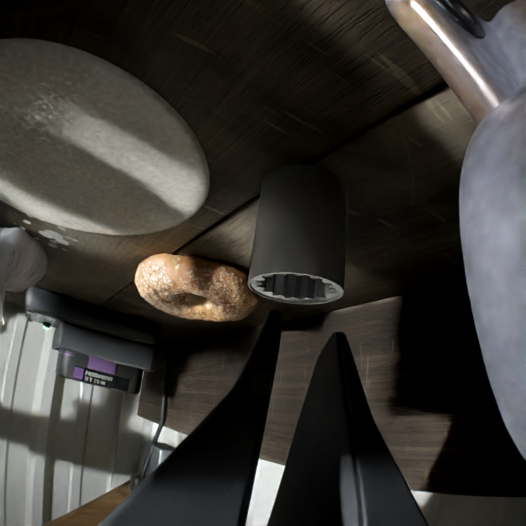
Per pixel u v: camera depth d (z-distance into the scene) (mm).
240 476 53
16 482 493
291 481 84
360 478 59
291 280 159
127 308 424
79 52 95
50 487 530
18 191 180
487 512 178
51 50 92
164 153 143
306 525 67
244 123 126
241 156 143
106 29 88
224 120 125
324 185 140
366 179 148
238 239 215
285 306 330
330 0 76
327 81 103
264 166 148
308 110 116
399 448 219
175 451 53
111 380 439
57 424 581
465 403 193
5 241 211
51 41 90
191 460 53
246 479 53
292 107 116
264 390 71
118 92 111
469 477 169
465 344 208
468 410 189
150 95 113
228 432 60
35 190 178
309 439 85
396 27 80
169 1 80
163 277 237
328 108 114
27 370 576
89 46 94
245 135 131
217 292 241
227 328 447
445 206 155
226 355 441
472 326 208
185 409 485
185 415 480
